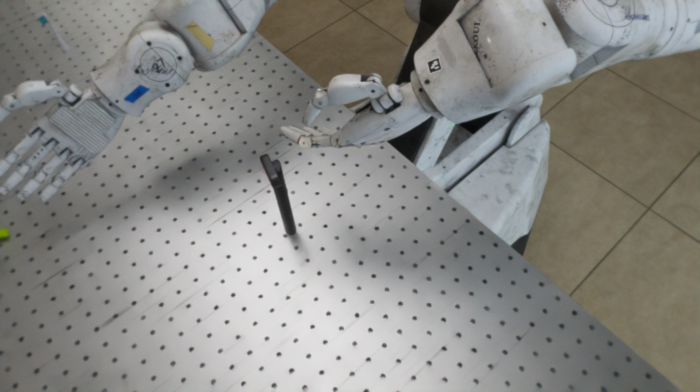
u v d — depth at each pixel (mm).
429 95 440
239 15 631
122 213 708
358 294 631
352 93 452
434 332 602
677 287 1404
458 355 586
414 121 493
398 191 716
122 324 617
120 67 597
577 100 1807
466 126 1374
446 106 441
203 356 593
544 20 400
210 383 576
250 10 643
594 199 1572
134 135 788
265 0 662
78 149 652
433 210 697
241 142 774
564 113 1774
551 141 1705
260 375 579
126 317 622
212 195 721
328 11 2127
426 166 1078
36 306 633
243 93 833
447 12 854
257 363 587
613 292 1401
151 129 794
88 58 891
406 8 926
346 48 1994
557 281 1423
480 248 663
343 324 610
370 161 747
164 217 702
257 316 619
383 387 568
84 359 597
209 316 620
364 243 671
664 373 1277
